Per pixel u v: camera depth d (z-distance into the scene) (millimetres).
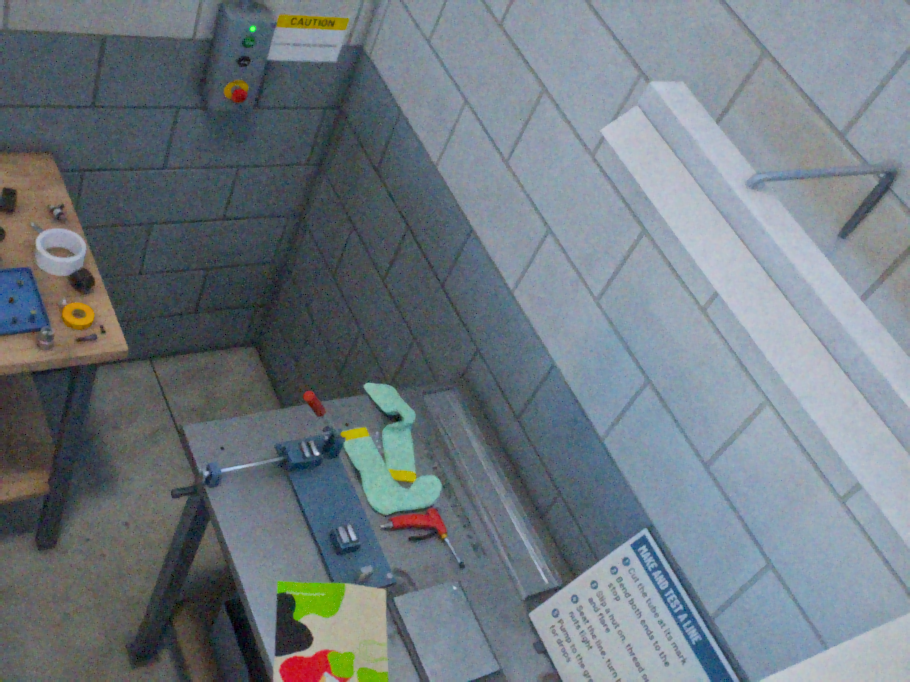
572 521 2386
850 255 1726
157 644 2863
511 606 2297
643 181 1548
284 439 2360
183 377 3527
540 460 2455
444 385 2630
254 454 2308
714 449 2012
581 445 2328
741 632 2016
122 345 2418
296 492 2272
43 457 2860
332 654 2084
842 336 1355
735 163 1509
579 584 2236
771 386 1885
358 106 2937
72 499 3125
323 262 3220
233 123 2895
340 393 3232
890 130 1646
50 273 2473
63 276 2482
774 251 1424
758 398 1912
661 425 2119
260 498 2245
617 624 2174
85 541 3059
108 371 3441
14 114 2589
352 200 3029
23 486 2790
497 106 2429
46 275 2467
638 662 2136
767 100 1821
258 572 2138
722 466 2001
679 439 2083
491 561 2351
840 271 1744
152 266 3191
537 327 2405
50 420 3261
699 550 2077
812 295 1384
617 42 2094
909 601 1720
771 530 1926
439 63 2597
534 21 2290
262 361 3676
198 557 3146
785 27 1777
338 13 2763
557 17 2229
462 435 2545
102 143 2762
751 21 1831
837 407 1345
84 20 2474
